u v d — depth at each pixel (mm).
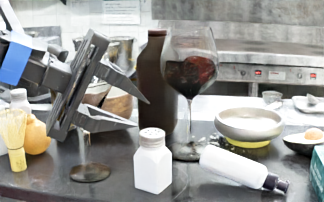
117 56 3375
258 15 3335
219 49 2856
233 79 2791
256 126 768
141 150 571
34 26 3843
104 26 3688
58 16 3754
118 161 687
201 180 615
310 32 3238
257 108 817
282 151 711
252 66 2731
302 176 609
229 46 3000
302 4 3212
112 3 3582
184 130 831
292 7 3242
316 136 668
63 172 642
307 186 575
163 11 3508
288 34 3290
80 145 756
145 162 567
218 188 588
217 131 822
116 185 602
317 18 3218
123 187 596
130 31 3651
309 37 3254
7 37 414
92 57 476
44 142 694
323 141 655
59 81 454
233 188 586
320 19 3214
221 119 794
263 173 562
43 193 575
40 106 1461
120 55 3370
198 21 3433
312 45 3161
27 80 457
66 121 468
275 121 776
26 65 433
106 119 486
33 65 435
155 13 3529
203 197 563
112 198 563
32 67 436
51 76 449
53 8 3738
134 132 824
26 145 683
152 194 575
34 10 3788
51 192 575
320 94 3442
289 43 3230
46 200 578
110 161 687
